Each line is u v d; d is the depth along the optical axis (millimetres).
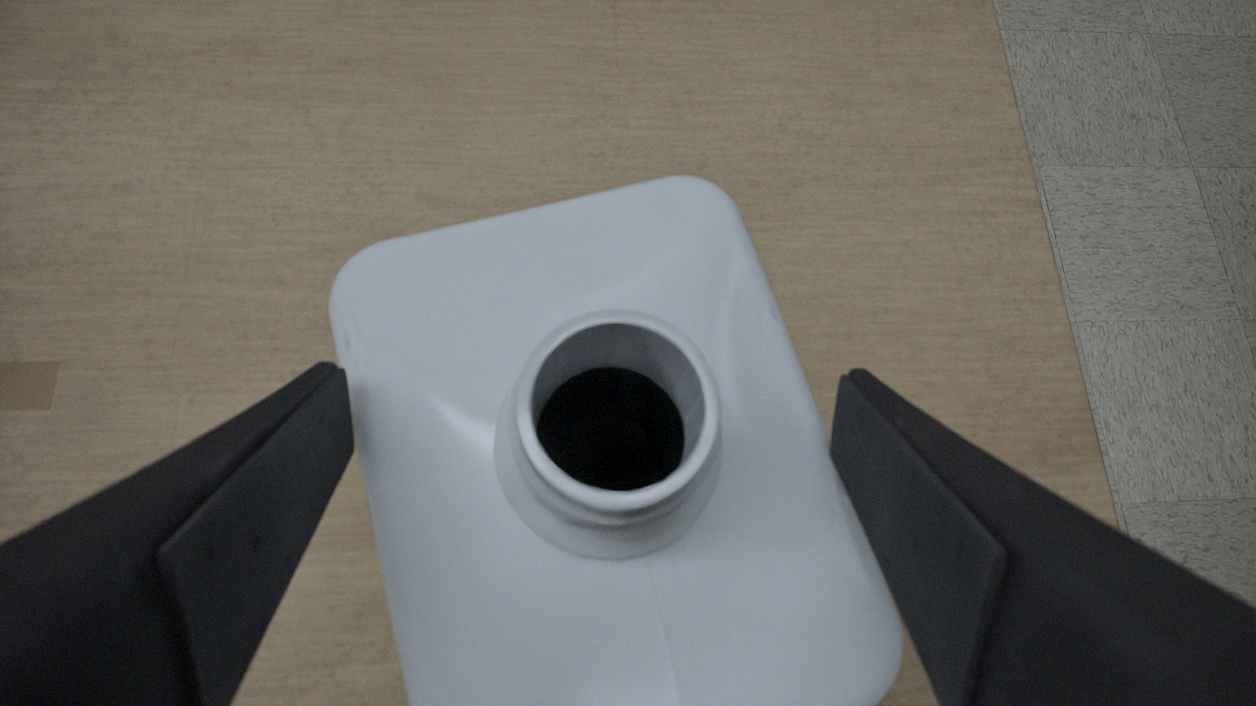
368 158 336
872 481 104
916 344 330
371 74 350
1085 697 61
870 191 353
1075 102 1525
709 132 356
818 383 320
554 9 371
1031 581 70
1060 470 317
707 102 361
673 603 110
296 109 340
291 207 325
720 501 112
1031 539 73
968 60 383
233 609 80
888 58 379
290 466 95
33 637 57
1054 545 71
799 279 335
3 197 315
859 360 325
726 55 371
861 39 381
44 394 291
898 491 95
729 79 366
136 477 78
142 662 66
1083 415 326
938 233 349
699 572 110
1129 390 1330
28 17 343
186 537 71
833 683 114
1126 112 1528
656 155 349
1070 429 324
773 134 358
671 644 110
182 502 75
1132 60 1573
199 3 354
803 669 113
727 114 360
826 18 384
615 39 368
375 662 271
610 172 344
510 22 366
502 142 344
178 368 299
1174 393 1336
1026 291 343
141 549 68
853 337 328
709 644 111
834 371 323
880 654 115
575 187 340
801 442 123
